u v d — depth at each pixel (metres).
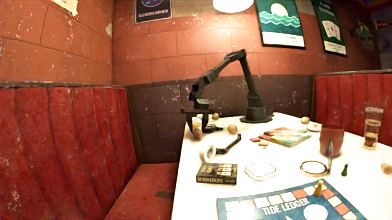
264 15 1.003
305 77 1.086
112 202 0.621
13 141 0.180
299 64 1.071
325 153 0.340
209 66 1.063
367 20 0.985
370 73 0.472
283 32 1.022
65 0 0.439
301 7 1.003
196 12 1.009
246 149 0.484
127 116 0.989
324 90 0.939
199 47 1.044
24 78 0.300
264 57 1.061
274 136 0.520
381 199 0.084
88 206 0.441
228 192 0.276
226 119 1.021
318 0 0.972
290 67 1.074
